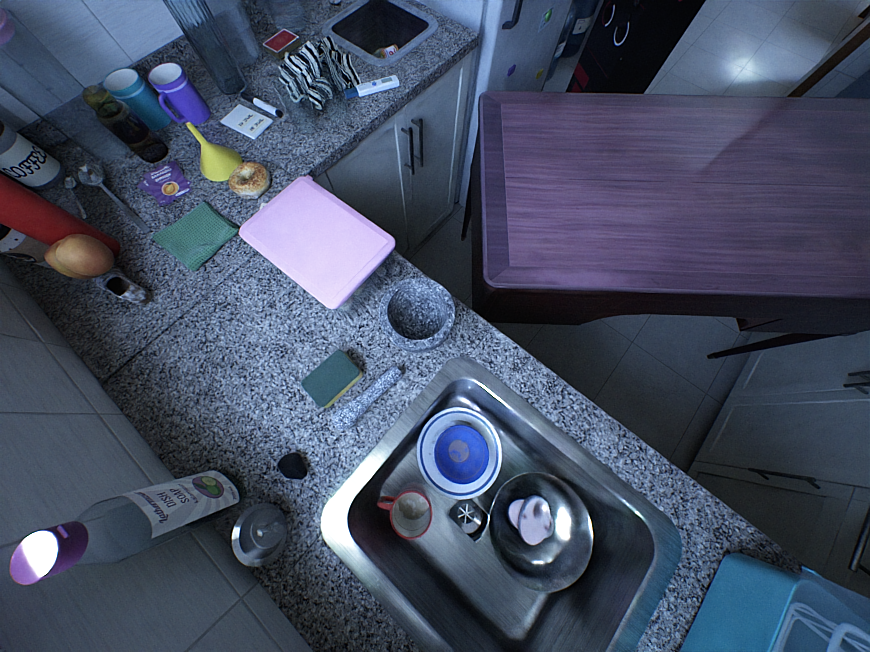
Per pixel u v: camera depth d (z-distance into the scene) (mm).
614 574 496
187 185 685
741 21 2220
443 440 644
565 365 1419
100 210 671
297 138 735
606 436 514
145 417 529
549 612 548
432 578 555
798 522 804
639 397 1370
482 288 810
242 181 652
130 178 699
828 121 874
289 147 726
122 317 589
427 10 892
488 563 595
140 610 320
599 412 527
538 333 1469
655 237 754
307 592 448
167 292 606
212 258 630
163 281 614
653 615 437
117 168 709
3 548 281
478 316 585
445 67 836
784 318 848
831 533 731
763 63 2074
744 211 776
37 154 650
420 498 628
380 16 954
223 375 552
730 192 796
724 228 761
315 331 577
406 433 518
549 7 1038
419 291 521
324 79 750
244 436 518
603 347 1445
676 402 1362
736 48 2125
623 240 751
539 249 745
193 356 563
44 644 252
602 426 519
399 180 1057
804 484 845
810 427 940
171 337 576
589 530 548
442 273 1577
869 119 875
